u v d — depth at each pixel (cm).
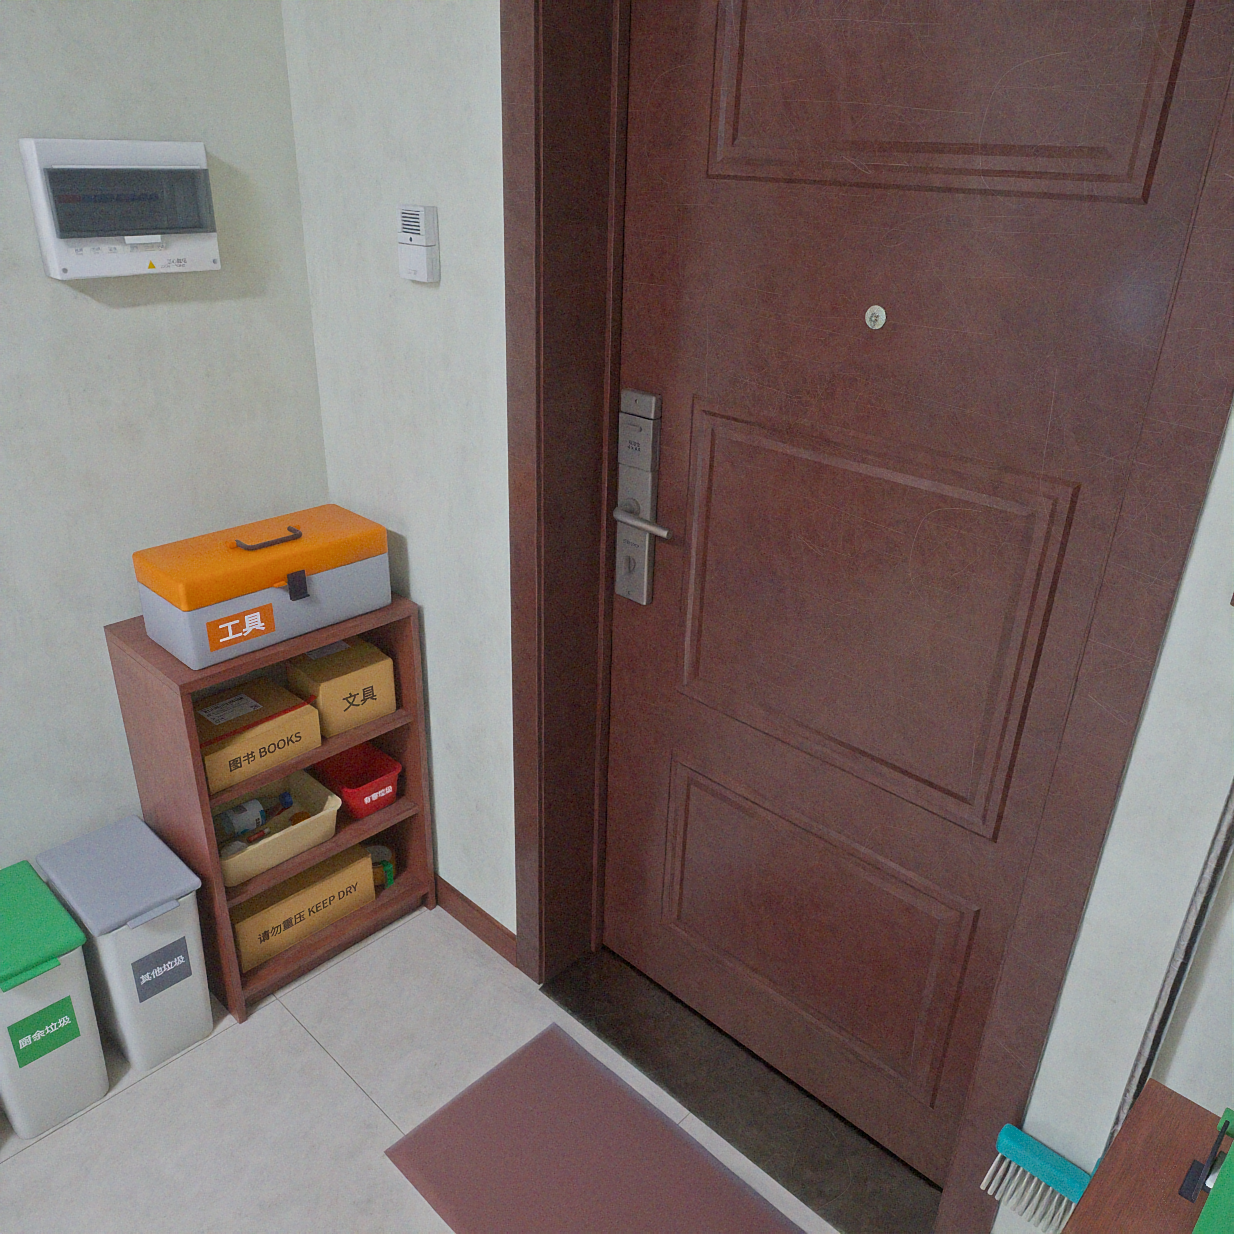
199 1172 177.6
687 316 160.4
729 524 166.3
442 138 162.9
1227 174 90.6
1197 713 107.3
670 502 174.7
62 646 190.2
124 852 195.0
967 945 157.9
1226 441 97.9
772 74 137.6
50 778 196.6
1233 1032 114.8
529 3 140.7
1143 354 116.2
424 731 218.8
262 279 195.8
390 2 162.1
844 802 167.2
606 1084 196.1
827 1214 173.6
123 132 170.4
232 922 204.6
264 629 184.5
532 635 183.3
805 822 174.1
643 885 212.3
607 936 227.2
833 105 132.9
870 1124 185.5
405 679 214.9
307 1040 204.0
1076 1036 129.5
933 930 161.6
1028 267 122.2
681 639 182.2
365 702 210.5
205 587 173.4
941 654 145.8
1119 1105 122.8
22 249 165.1
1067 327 121.1
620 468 177.7
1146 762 112.7
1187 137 107.2
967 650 142.7
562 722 194.8
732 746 181.7
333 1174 178.0
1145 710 111.1
